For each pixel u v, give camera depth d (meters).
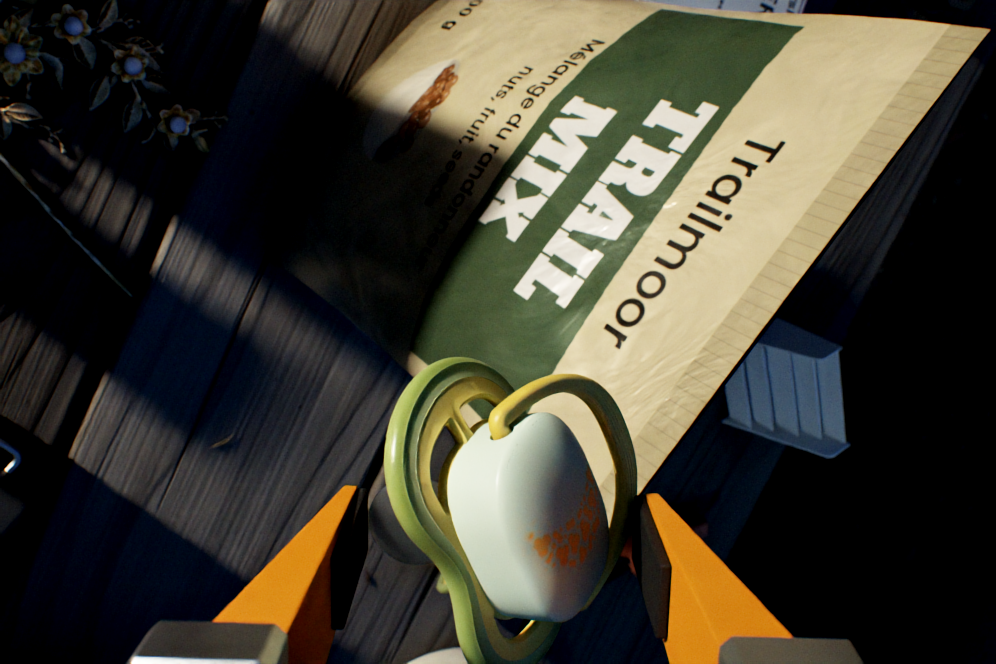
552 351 0.266
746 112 0.268
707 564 0.161
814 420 0.531
